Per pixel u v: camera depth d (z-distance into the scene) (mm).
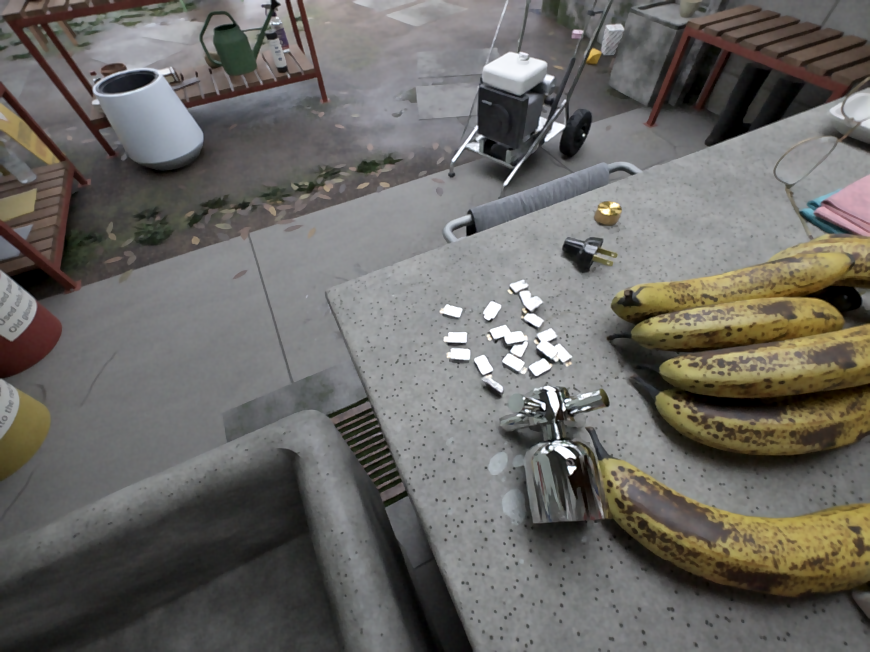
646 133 2101
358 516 320
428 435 287
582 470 222
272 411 1226
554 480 222
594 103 2325
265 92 2607
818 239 350
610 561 236
